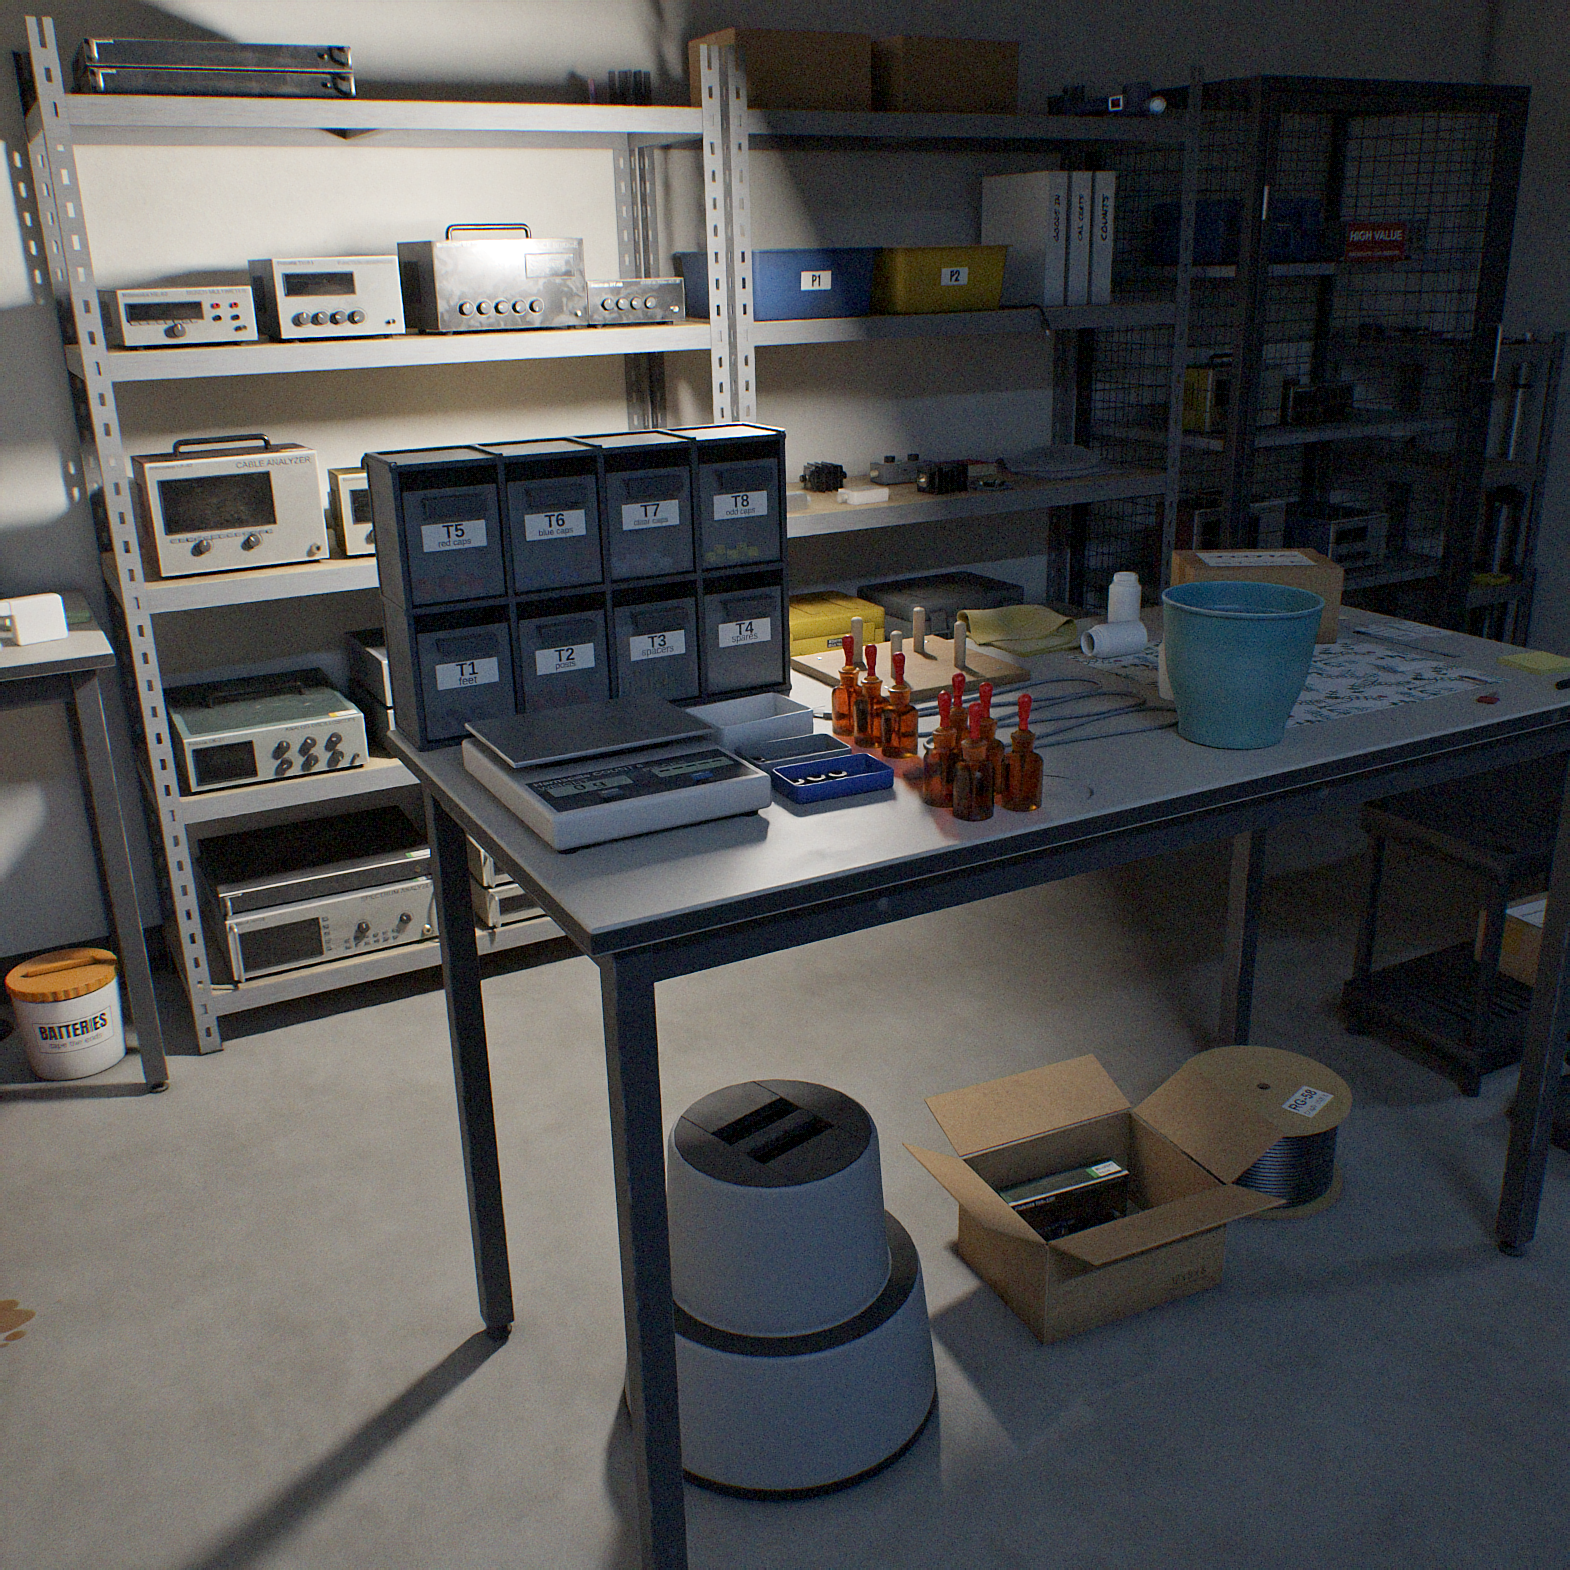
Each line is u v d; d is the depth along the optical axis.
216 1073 2.904
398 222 3.143
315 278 2.708
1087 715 1.888
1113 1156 2.408
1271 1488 1.876
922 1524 1.836
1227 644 1.689
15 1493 1.915
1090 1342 2.135
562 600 1.963
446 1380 2.092
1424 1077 2.787
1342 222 3.874
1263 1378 2.058
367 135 2.954
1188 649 1.723
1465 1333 2.133
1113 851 1.656
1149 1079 2.803
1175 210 3.777
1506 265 3.874
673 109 2.889
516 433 3.386
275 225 3.034
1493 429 4.652
